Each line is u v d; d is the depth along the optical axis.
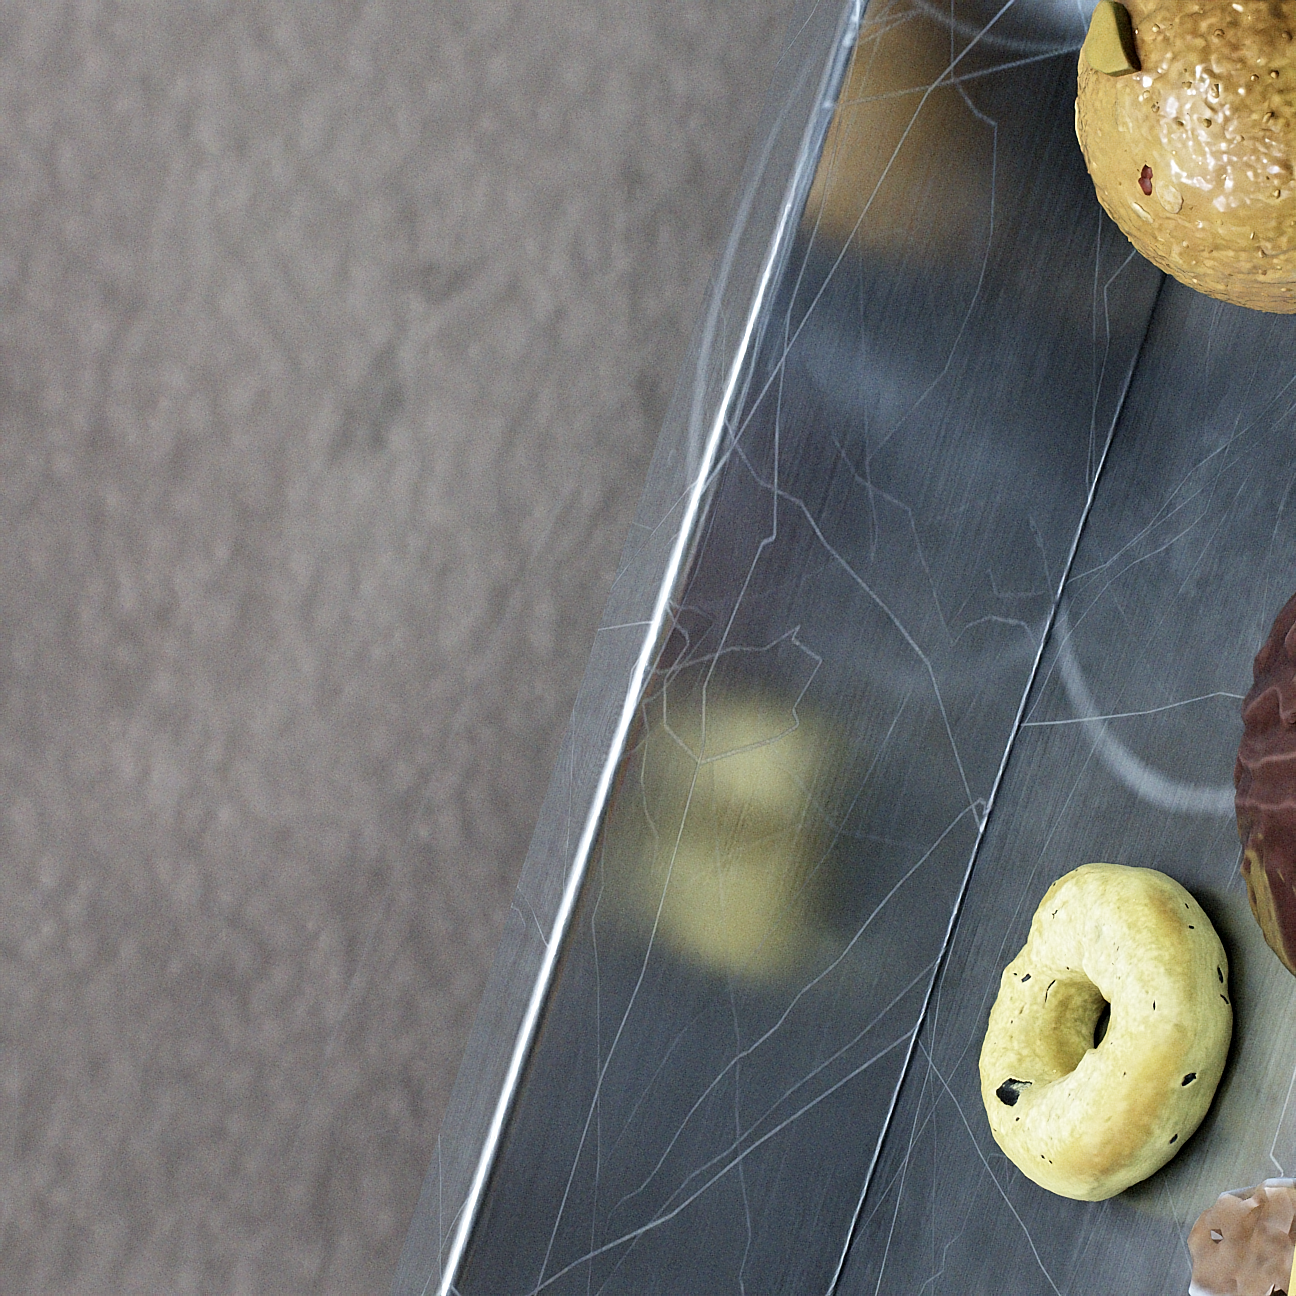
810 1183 0.404
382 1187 0.426
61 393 0.393
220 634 0.405
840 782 0.396
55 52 0.385
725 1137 0.399
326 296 0.402
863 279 0.385
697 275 0.419
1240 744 0.330
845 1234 0.408
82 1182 0.411
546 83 0.407
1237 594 0.369
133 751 0.404
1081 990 0.368
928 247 0.388
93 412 0.394
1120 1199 0.360
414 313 0.406
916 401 0.391
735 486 0.384
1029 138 0.390
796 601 0.390
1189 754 0.370
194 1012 0.413
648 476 0.396
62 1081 0.408
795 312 0.383
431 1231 0.397
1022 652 0.402
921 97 0.384
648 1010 0.392
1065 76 0.390
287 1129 0.420
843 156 0.382
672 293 0.418
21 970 0.404
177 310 0.396
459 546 0.414
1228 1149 0.345
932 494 0.394
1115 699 0.386
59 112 0.387
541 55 0.406
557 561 0.419
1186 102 0.330
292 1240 0.423
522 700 0.421
